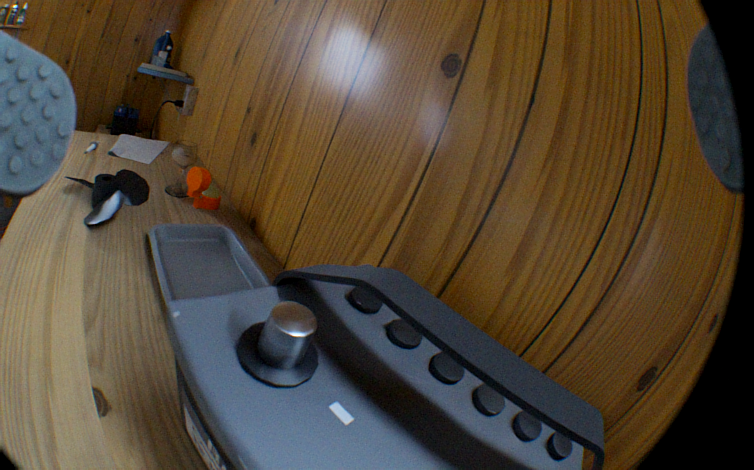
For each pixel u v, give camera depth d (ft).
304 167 1.232
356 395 0.232
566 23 0.435
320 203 1.139
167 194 1.491
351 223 1.009
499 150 0.634
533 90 0.552
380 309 0.413
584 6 0.367
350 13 1.084
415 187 0.828
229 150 1.880
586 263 0.420
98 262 0.736
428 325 0.226
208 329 0.253
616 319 0.308
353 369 0.271
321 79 1.194
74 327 0.446
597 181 0.417
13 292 0.338
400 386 0.258
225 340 0.249
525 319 0.523
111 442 0.226
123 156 1.674
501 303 0.586
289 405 0.198
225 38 2.365
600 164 0.410
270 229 1.404
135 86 5.130
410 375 0.280
